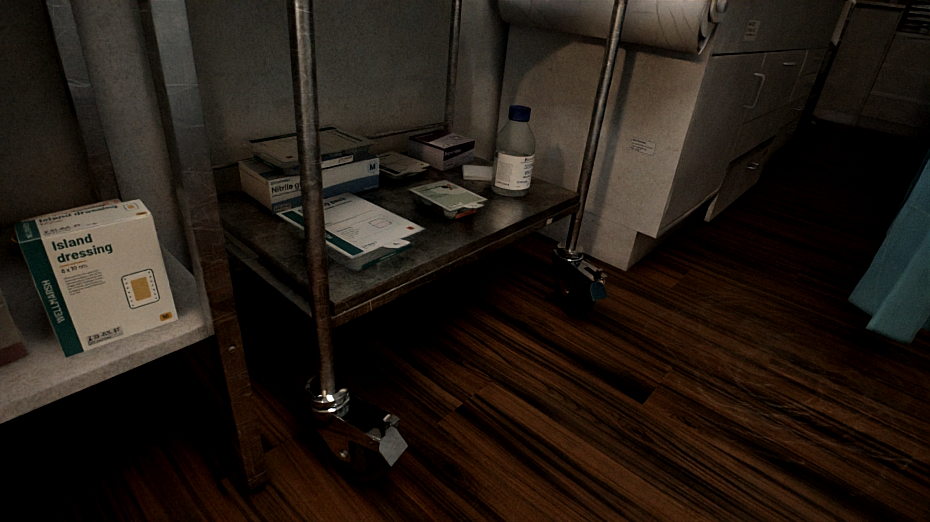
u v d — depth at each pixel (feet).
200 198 1.609
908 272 2.606
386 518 2.304
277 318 3.551
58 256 1.531
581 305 3.732
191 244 1.696
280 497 2.346
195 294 2.057
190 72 1.440
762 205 6.582
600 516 2.406
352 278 2.308
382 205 3.068
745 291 4.491
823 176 8.136
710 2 3.168
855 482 2.699
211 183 1.618
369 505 2.354
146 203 2.912
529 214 3.145
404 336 3.504
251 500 2.317
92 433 2.551
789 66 5.905
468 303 3.936
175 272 2.187
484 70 4.718
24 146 2.375
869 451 2.908
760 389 3.326
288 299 2.241
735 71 4.234
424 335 3.534
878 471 2.779
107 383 2.862
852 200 7.152
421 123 4.369
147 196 2.901
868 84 12.084
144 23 1.361
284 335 3.394
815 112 13.156
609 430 2.900
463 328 3.646
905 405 3.297
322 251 1.942
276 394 2.918
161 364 3.041
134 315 1.775
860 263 5.249
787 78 6.087
